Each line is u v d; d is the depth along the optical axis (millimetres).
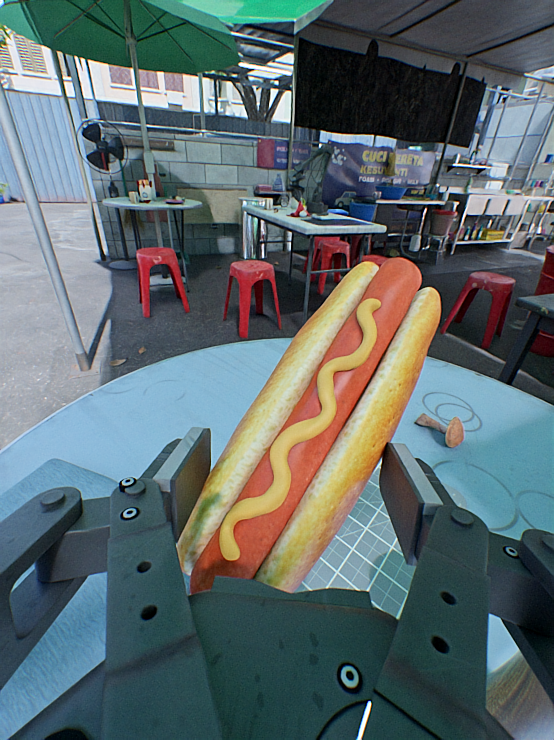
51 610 74
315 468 114
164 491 93
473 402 480
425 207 5117
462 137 4862
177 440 122
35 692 175
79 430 390
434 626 50
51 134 7580
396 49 3905
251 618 56
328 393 113
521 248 5883
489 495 339
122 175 3448
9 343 2015
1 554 64
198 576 102
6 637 63
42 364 1831
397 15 3334
